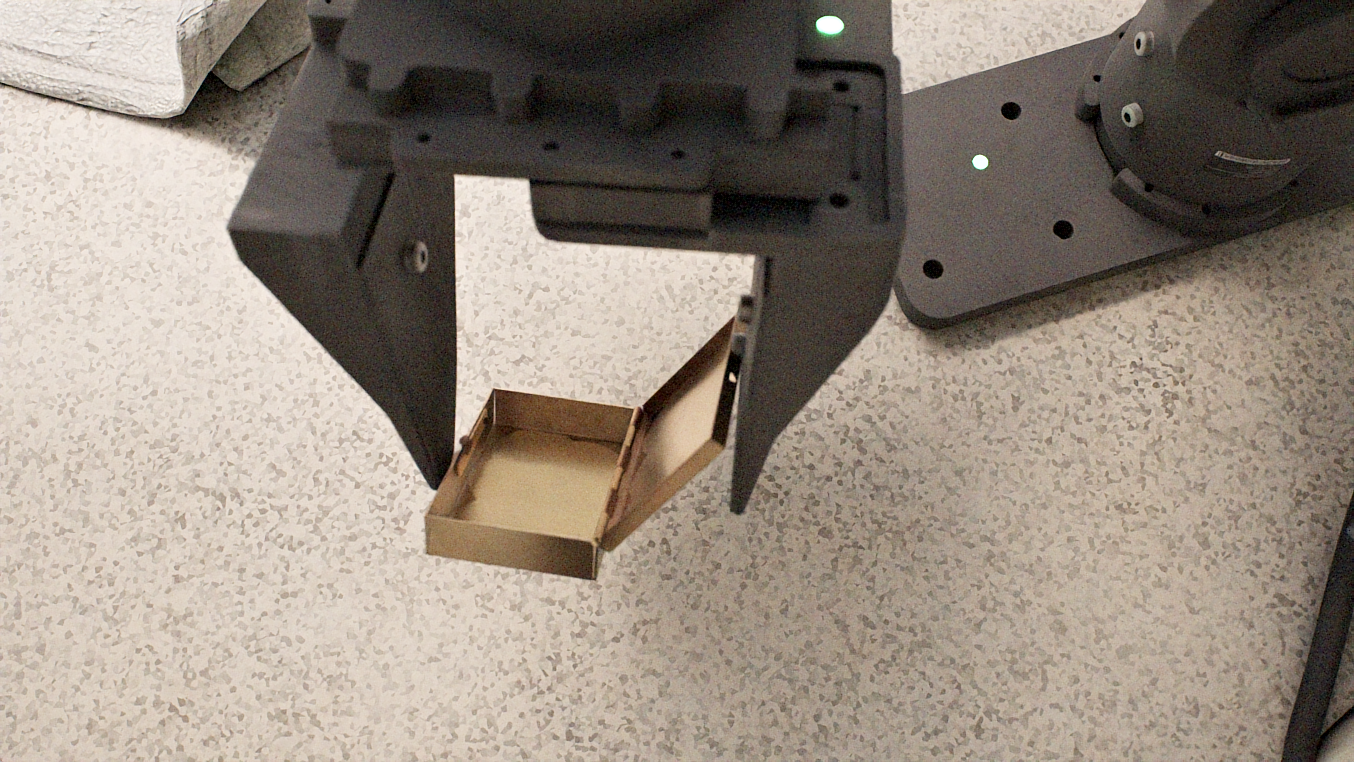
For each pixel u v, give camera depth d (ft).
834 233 0.610
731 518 1.064
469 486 0.865
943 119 1.136
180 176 1.160
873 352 1.107
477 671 1.028
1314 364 1.102
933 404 1.093
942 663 1.028
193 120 1.177
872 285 0.631
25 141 1.171
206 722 1.017
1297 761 0.983
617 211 0.613
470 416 1.092
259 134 1.173
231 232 0.646
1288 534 1.058
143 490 1.074
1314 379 1.098
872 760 1.006
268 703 1.021
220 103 1.182
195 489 1.074
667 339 1.112
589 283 1.127
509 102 0.594
